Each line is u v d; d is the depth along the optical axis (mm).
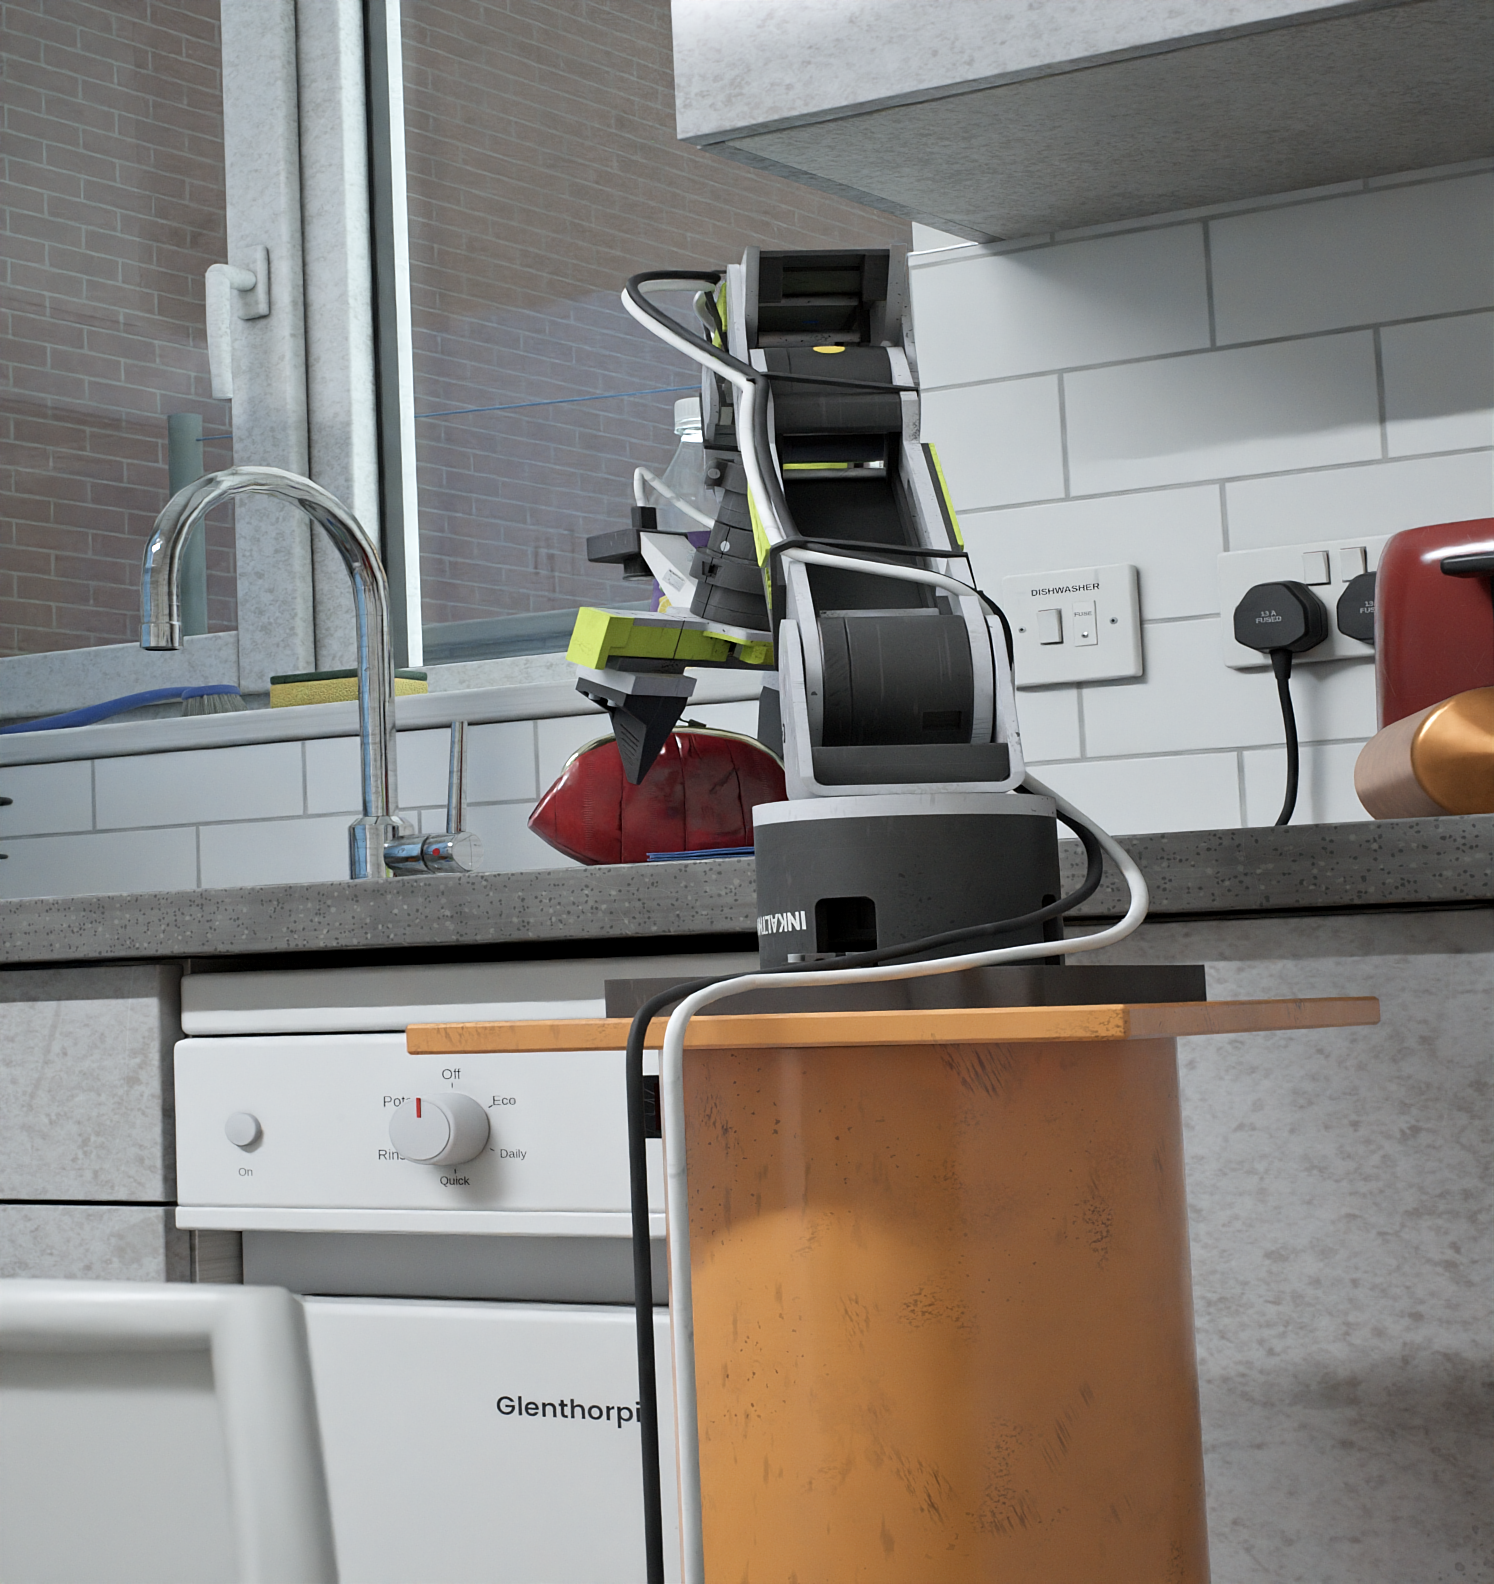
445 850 2058
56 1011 1576
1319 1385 1206
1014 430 1996
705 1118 989
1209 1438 1229
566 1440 1399
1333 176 1875
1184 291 1939
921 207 1920
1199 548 1921
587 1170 1396
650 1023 951
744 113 1736
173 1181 1536
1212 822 1903
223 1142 1511
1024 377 1995
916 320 2040
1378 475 1862
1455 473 1837
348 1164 1469
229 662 2507
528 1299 1464
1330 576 1863
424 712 2228
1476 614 1465
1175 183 1880
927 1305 949
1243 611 1865
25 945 1560
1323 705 1870
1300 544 1876
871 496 1250
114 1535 281
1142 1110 986
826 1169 960
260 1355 269
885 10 1692
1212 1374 1230
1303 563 1868
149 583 1960
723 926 1340
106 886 2386
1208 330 1928
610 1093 1392
